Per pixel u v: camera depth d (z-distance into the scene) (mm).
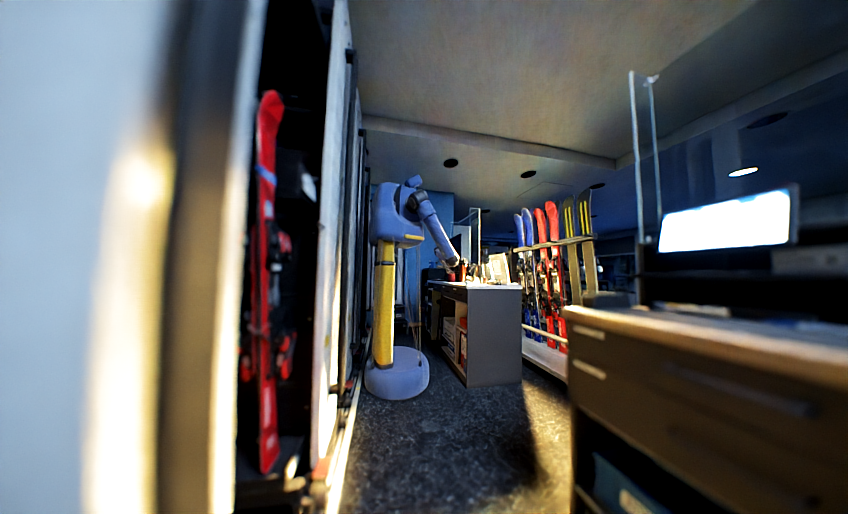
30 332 108
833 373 242
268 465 632
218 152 180
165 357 142
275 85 1016
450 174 2682
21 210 104
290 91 1052
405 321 2617
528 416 1110
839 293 430
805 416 263
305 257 840
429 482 738
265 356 643
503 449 890
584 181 2765
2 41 91
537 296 2016
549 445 913
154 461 137
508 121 1918
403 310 2842
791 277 412
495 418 1091
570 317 631
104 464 141
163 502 137
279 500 587
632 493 496
